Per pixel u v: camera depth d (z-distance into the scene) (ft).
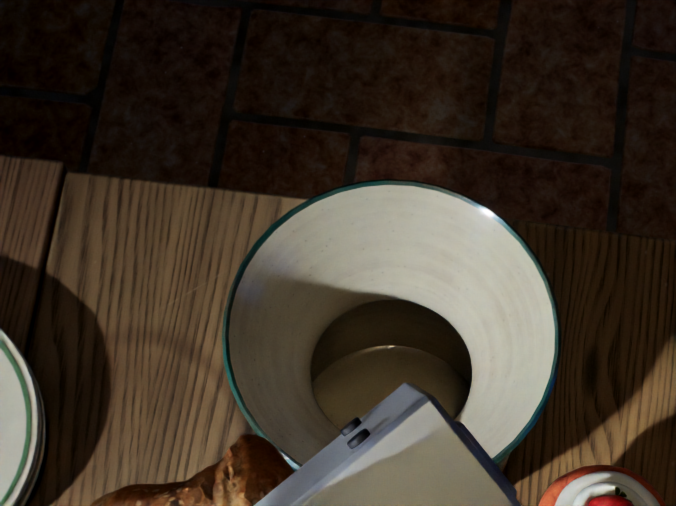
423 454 1.123
